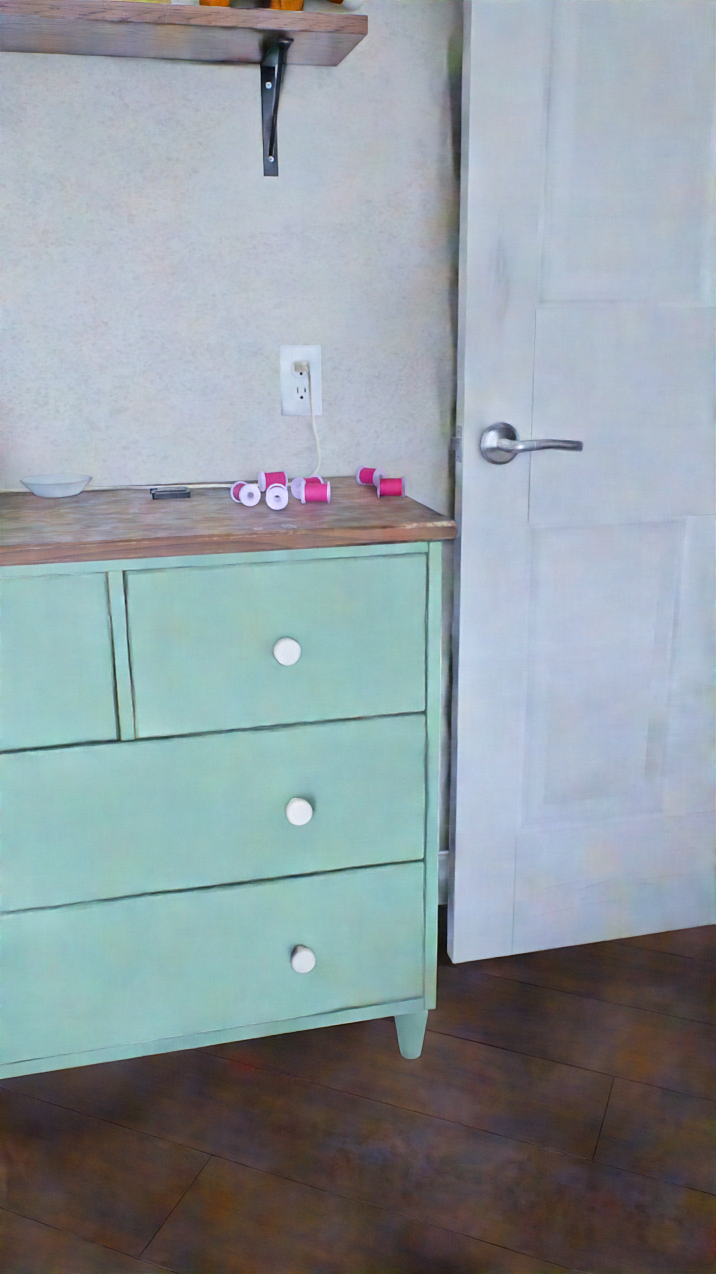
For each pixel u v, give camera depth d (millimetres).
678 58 1554
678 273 1644
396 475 1865
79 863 1422
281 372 1764
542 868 1887
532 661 1778
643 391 1682
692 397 1705
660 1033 1725
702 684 1860
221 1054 1686
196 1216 1380
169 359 1721
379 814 1509
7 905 1415
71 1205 1399
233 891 1488
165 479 1772
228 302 1718
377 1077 1631
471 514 1670
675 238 1628
